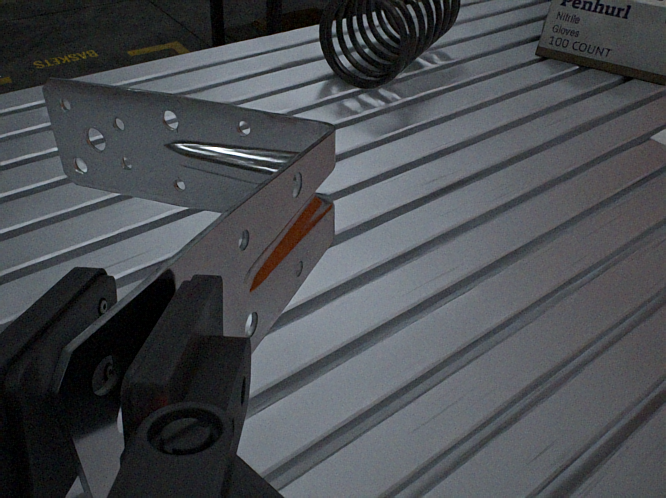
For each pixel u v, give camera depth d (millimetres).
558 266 349
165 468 67
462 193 399
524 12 672
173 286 113
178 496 63
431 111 482
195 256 118
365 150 444
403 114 475
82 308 100
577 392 282
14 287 309
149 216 359
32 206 359
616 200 425
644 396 286
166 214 363
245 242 140
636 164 441
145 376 79
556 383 300
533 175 421
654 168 439
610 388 285
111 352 99
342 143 436
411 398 288
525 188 408
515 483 246
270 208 148
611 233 376
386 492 240
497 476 247
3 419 80
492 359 294
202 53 536
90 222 352
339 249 348
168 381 79
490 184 409
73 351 90
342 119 463
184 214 371
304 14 2482
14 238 337
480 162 429
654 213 396
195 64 518
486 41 601
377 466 247
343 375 281
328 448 265
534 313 336
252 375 277
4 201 369
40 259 327
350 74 508
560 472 255
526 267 347
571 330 312
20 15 2527
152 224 360
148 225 359
